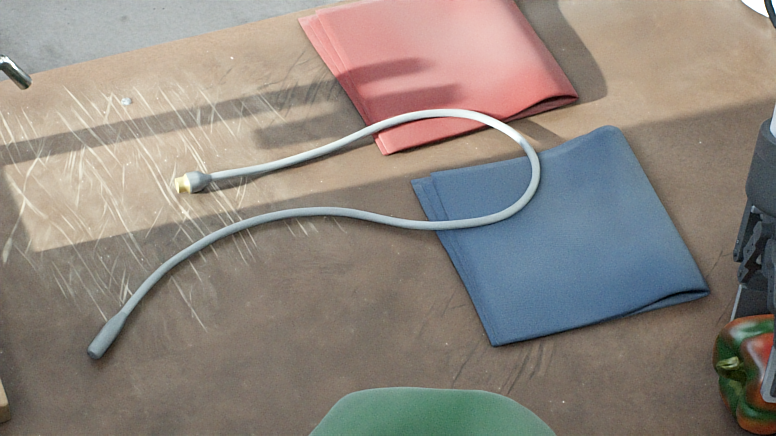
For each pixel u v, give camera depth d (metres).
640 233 1.411
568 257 1.409
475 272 1.394
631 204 1.429
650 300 1.378
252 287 1.389
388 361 1.348
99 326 1.362
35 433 1.299
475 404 1.197
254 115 1.506
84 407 1.315
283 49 1.556
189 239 1.418
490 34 1.554
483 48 1.549
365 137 1.493
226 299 1.381
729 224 1.443
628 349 1.361
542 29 1.580
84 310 1.371
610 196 1.439
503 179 1.456
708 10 1.601
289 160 1.464
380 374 1.340
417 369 1.344
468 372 1.343
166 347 1.351
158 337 1.357
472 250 1.408
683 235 1.434
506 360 1.351
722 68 1.555
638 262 1.394
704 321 1.380
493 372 1.344
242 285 1.390
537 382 1.339
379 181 1.462
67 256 1.404
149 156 1.473
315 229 1.428
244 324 1.367
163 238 1.418
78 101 1.511
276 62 1.546
